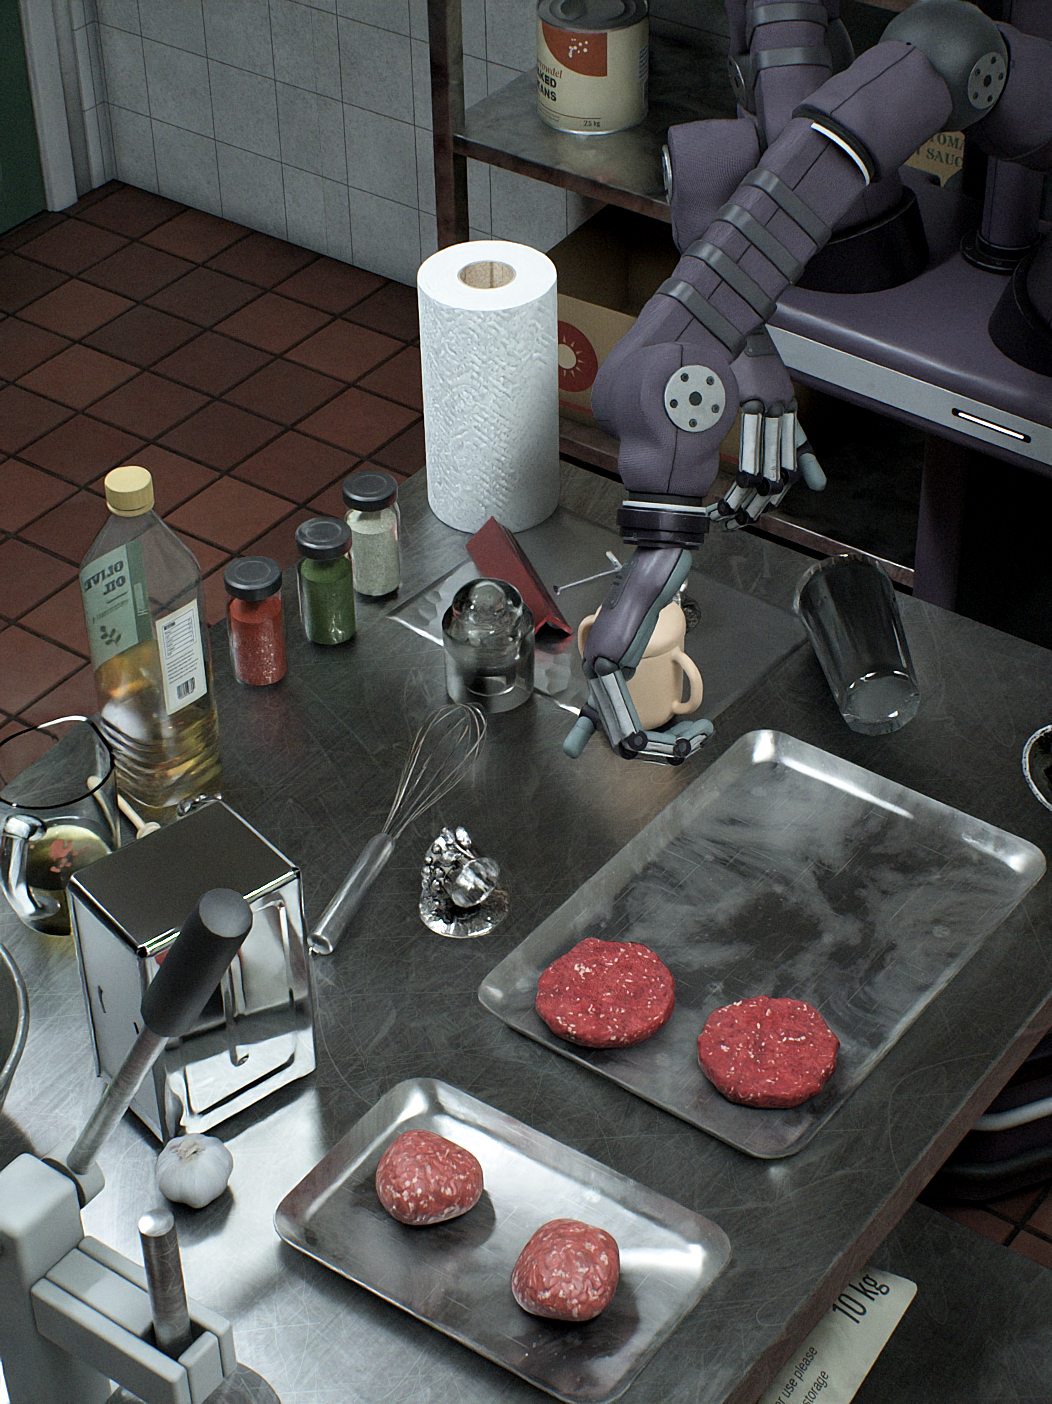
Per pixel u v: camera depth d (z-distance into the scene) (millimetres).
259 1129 1823
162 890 1730
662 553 1866
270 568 2157
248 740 2151
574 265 3948
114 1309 1449
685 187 2106
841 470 3773
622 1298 1701
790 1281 1713
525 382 2285
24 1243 1446
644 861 2022
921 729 2146
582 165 3604
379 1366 1666
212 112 4598
